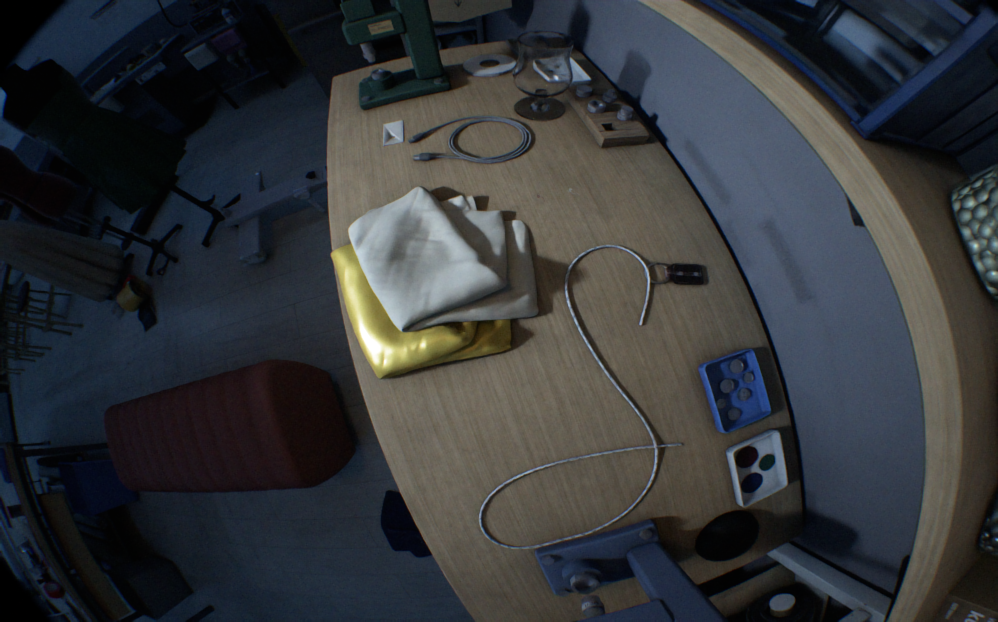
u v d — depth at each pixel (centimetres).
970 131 5.6
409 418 38.2
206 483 71.2
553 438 38.1
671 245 43.5
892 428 22.0
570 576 29.9
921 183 8.0
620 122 45.2
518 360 40.0
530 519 35.8
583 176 45.6
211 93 166.5
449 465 37.1
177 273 132.3
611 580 31.7
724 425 38.2
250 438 74.9
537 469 36.9
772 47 9.6
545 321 41.0
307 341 126.7
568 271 42.0
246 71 136.9
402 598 101.9
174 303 128.6
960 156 9.1
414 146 46.5
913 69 8.2
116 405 76.9
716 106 33.2
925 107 5.1
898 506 18.9
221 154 150.2
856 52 10.7
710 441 38.1
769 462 36.9
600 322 41.1
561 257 42.8
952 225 7.7
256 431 76.0
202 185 144.9
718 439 38.1
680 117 41.2
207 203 103.2
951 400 6.4
